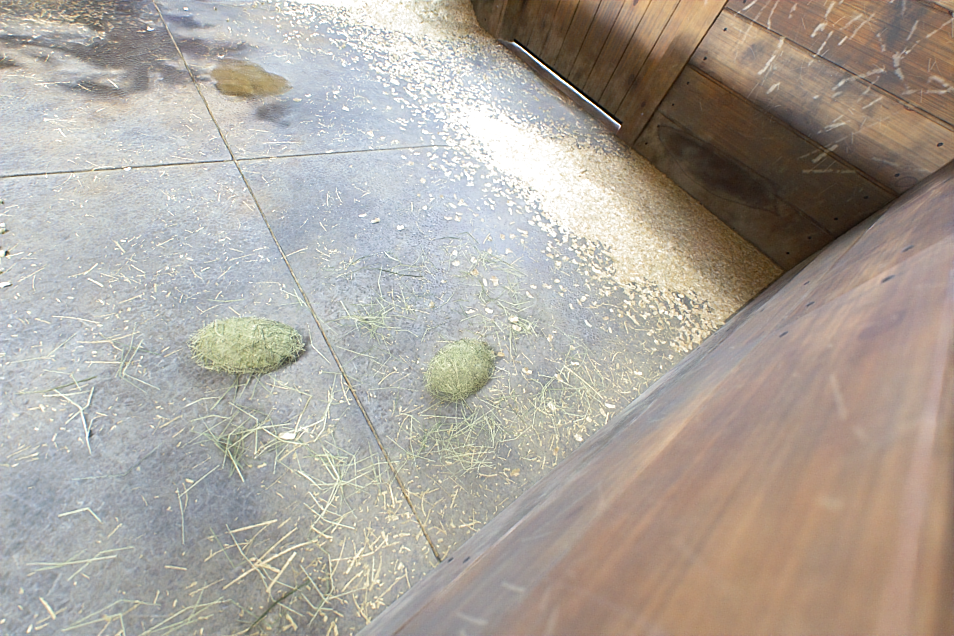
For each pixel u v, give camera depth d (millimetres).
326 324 710
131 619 414
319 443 581
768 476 155
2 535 423
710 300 1170
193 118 964
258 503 512
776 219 1441
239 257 747
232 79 1126
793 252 1434
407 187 1060
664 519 183
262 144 983
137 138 862
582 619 149
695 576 127
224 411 569
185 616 427
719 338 818
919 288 245
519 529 387
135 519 465
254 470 534
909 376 154
